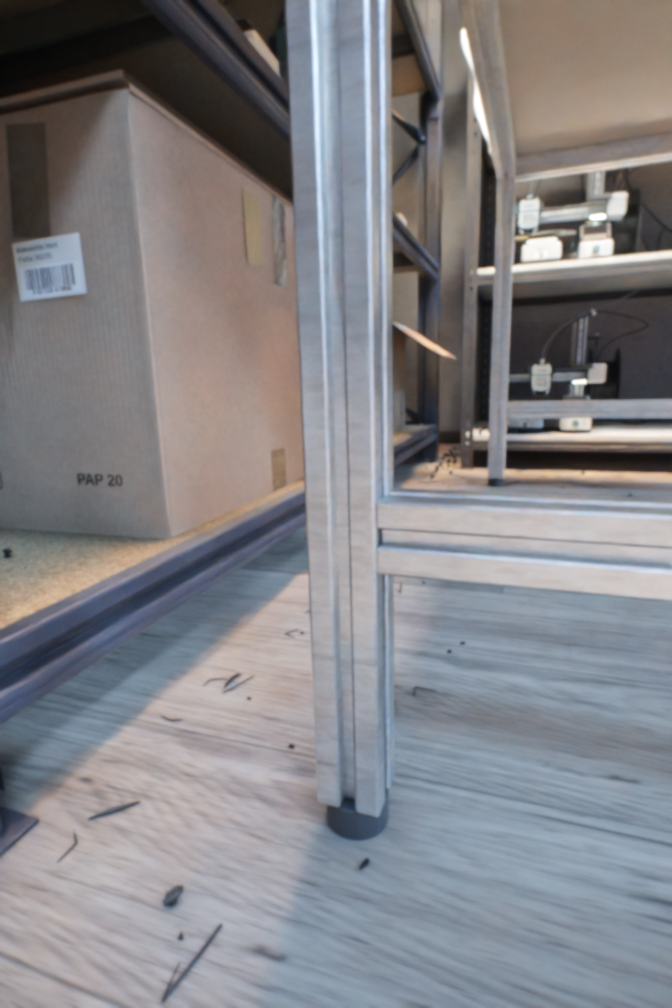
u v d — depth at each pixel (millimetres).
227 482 691
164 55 596
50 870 335
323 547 312
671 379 2144
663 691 505
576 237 2146
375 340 282
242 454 725
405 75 1620
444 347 2397
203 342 625
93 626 434
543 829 355
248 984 268
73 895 318
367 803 340
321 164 270
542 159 1275
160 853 345
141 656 598
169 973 274
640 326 2140
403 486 1511
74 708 504
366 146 259
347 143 261
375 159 267
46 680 382
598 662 559
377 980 268
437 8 1657
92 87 501
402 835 353
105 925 300
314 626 326
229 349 681
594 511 261
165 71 627
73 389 575
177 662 583
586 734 447
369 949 283
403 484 1540
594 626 639
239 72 585
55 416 590
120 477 579
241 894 316
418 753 430
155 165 532
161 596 505
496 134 1087
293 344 871
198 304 612
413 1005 257
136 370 546
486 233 2129
